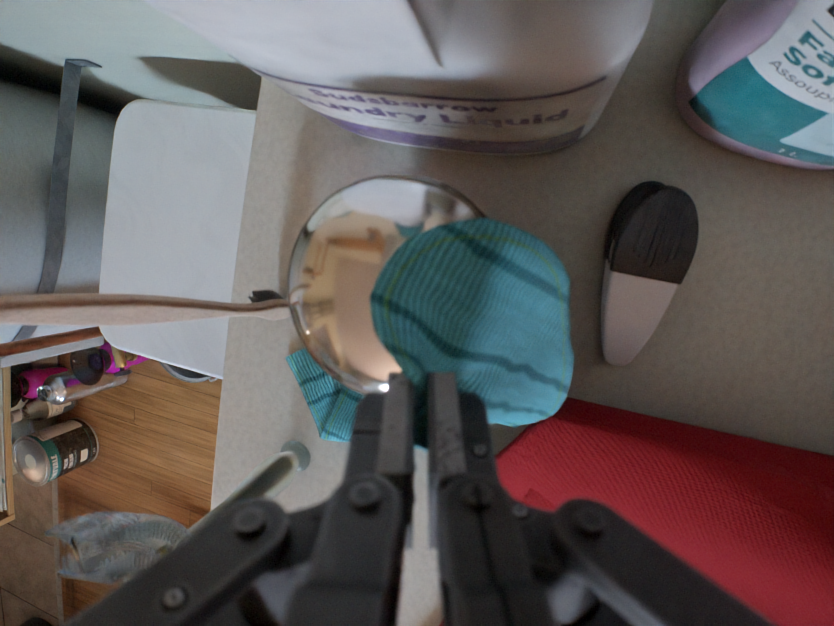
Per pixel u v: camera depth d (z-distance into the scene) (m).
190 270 0.634
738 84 0.180
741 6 0.169
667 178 0.252
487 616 0.058
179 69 0.688
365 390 0.160
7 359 0.907
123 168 0.637
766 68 0.163
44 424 1.470
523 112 0.177
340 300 0.149
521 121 0.190
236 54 0.160
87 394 1.287
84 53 0.659
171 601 0.062
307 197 0.294
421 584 0.312
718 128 0.220
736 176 0.245
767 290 0.248
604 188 0.260
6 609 1.726
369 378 0.155
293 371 0.308
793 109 0.172
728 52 0.177
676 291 0.258
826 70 0.140
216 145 0.604
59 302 0.159
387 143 0.280
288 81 0.179
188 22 0.134
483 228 0.126
